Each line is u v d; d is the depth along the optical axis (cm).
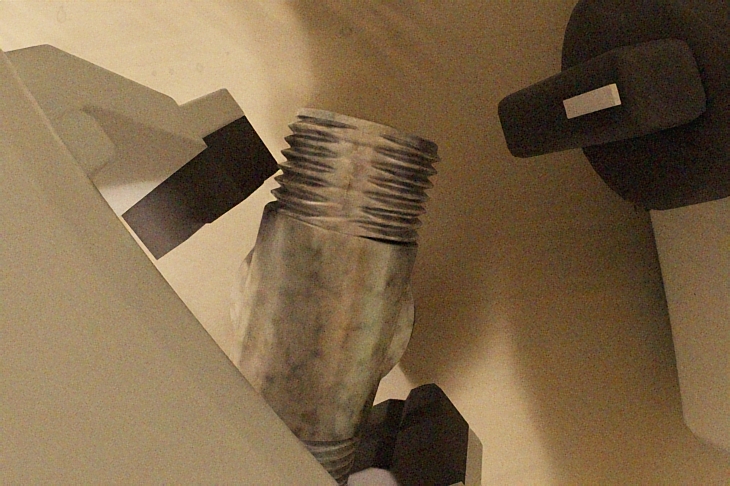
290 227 7.0
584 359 10.9
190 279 11.0
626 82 5.0
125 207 7.4
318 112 7.0
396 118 10.5
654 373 10.9
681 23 5.3
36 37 10.5
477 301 10.8
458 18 10.2
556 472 11.2
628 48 5.0
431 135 10.5
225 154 7.2
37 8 10.5
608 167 7.4
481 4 10.1
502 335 10.9
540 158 10.5
